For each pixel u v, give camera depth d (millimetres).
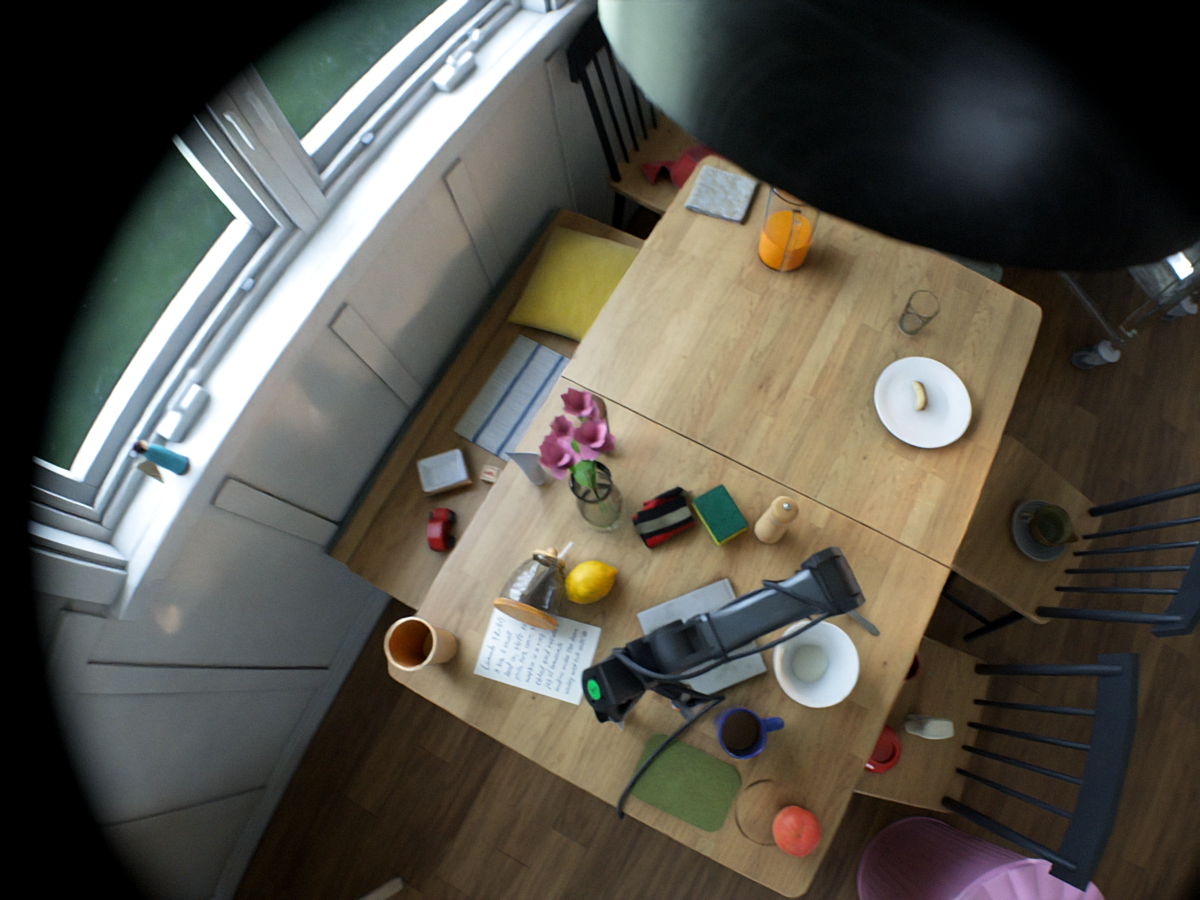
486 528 1106
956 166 199
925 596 1081
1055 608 1303
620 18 243
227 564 1111
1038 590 1374
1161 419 1975
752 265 1231
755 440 1146
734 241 1244
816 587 713
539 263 1476
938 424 1147
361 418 1313
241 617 1218
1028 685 1774
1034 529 1333
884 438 1148
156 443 900
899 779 1282
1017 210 210
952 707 1316
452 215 1250
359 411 1294
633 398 1164
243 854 1593
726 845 988
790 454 1140
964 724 1307
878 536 1105
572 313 1429
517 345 1501
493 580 1085
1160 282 1679
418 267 1238
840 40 175
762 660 1047
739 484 1126
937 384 1166
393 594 1369
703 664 1044
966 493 1124
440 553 1390
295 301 973
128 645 935
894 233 237
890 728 1262
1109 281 2102
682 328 1197
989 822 1105
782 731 1030
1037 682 1776
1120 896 1625
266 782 1596
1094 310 1842
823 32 176
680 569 1091
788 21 179
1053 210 207
